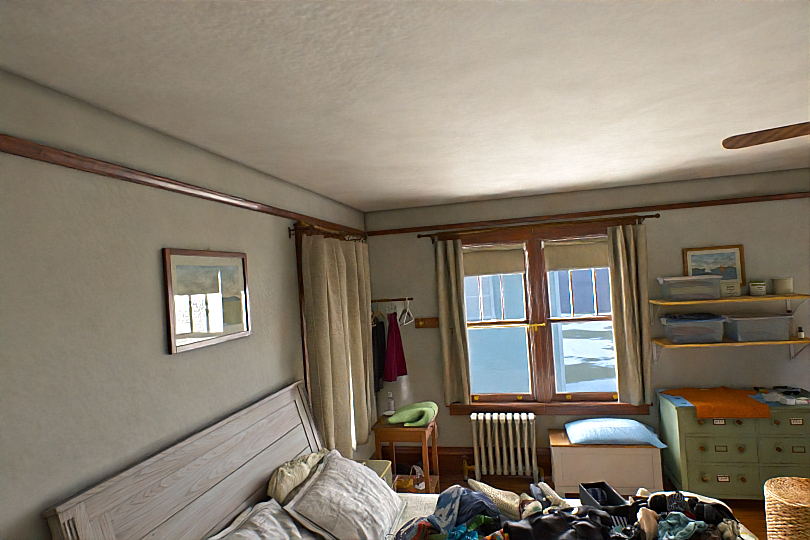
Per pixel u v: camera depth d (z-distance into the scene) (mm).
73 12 1138
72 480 1521
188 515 1858
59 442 1487
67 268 1554
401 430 3749
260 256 2758
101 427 1639
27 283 1422
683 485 3660
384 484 2624
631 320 4052
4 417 1334
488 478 4473
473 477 4517
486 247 4504
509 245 4459
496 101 1923
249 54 1400
